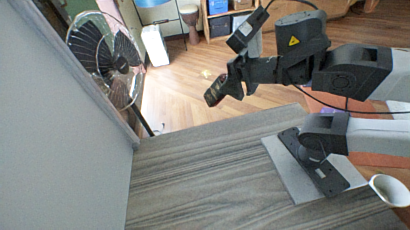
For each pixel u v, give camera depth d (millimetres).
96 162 356
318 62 256
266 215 388
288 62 274
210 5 2519
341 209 381
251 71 336
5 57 225
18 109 226
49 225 230
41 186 232
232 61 319
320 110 1667
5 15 238
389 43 2356
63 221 252
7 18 240
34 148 235
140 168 503
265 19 309
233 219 390
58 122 285
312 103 1741
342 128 319
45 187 237
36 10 270
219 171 471
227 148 518
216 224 387
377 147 296
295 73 287
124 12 2145
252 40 299
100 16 1976
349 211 377
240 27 267
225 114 1768
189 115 1813
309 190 401
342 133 311
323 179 405
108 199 367
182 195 438
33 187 222
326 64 262
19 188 205
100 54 600
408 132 263
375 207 377
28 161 223
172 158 515
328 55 287
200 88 2111
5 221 185
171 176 476
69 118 311
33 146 234
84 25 563
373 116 1554
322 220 371
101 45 635
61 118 293
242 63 321
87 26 573
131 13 2451
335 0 2745
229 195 426
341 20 3021
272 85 2006
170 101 2001
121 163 456
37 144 240
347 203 388
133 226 401
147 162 514
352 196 396
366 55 241
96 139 374
